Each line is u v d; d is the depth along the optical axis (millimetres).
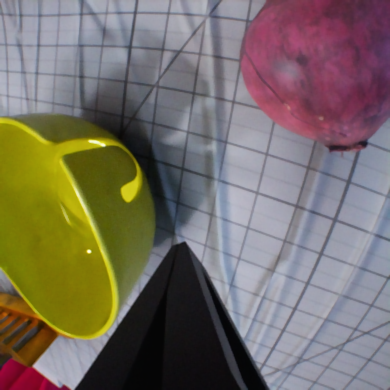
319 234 182
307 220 183
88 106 222
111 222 148
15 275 233
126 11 178
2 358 301
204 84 178
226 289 231
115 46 192
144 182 191
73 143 232
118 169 167
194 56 173
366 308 184
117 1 177
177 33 171
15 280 230
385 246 164
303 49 86
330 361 214
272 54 95
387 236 162
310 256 190
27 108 254
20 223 249
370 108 91
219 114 182
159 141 207
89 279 248
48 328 357
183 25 167
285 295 210
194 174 205
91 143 224
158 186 221
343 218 171
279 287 210
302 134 117
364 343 195
